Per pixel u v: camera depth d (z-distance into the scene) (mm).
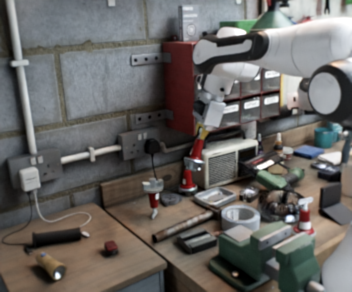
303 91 1386
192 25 1298
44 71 1124
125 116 1311
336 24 686
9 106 1090
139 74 1305
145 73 1318
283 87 1678
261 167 1421
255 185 1444
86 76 1200
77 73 1182
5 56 1055
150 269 936
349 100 606
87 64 1193
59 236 1048
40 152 1150
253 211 1159
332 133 1782
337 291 647
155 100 1365
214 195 1369
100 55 1211
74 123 1212
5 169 1123
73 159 1210
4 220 1154
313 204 1281
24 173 1083
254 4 1530
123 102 1294
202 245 1043
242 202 1317
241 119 1429
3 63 1056
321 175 1470
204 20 1409
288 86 1696
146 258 978
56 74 1146
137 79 1305
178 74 1287
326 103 631
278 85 1482
